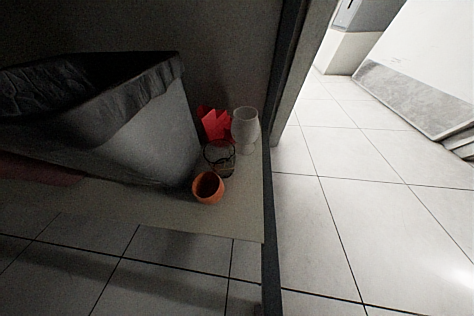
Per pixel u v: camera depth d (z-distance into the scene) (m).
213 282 0.344
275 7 0.262
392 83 0.858
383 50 0.936
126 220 0.273
